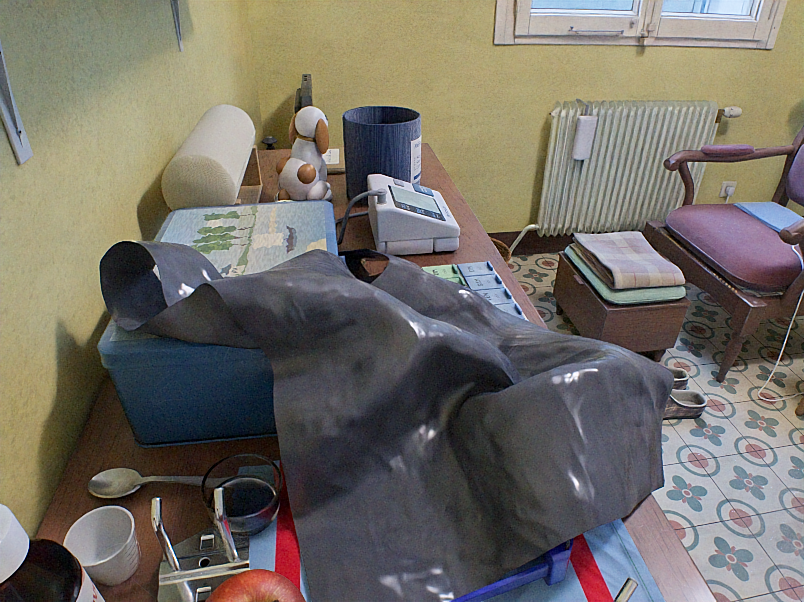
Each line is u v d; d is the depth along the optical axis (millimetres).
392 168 806
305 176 785
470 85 2098
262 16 1857
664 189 2379
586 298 1837
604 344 415
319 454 341
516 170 2327
